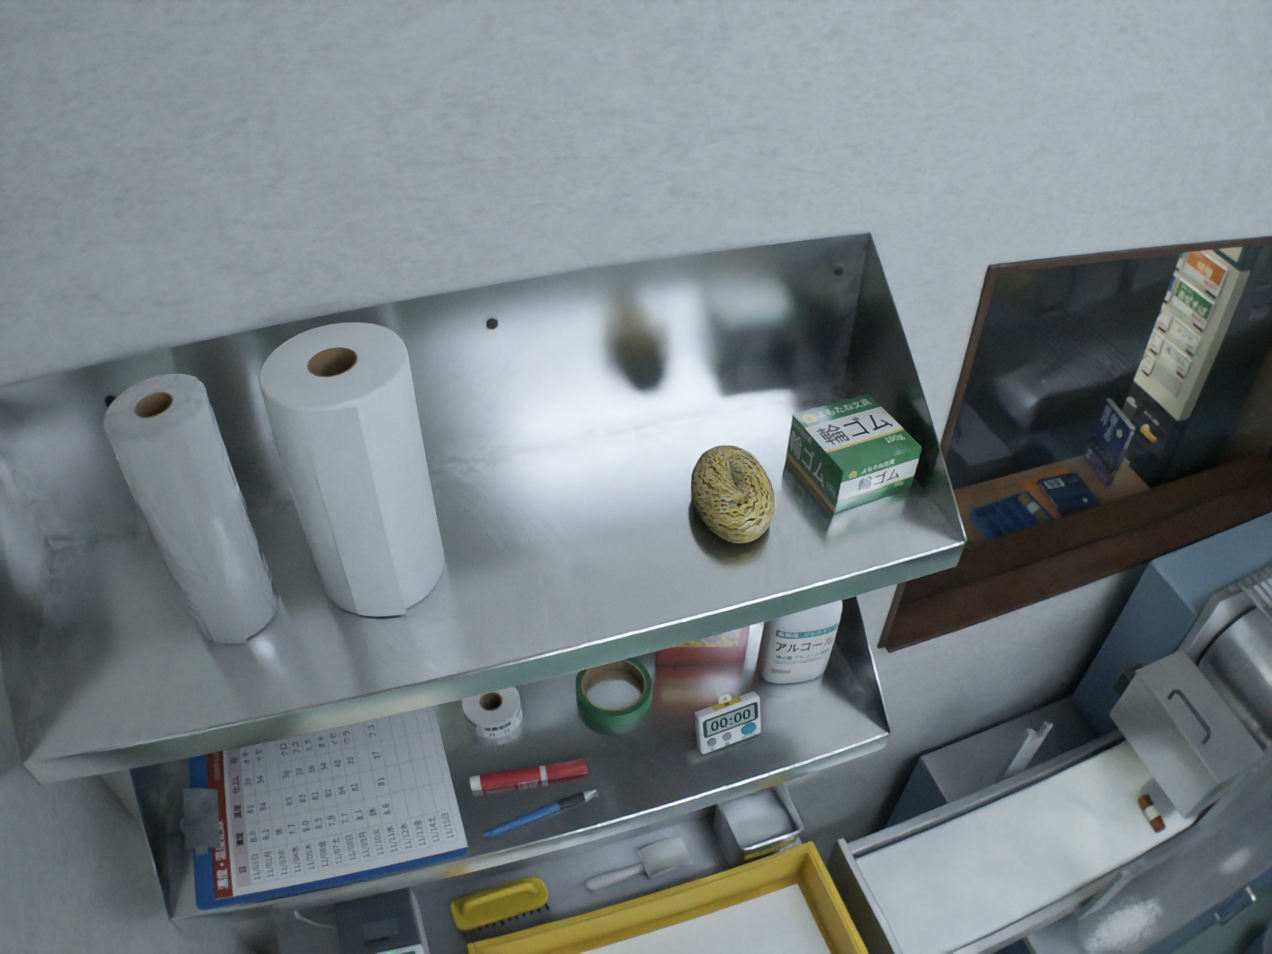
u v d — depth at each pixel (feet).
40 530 2.572
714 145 2.568
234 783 3.244
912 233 3.014
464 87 2.222
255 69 2.000
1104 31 2.686
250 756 3.342
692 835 4.933
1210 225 3.498
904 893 4.507
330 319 2.511
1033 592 4.980
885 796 6.266
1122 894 4.709
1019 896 4.450
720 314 2.965
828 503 2.884
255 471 2.751
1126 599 5.595
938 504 2.884
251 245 2.296
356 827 3.144
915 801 5.688
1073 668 6.005
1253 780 4.255
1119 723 4.745
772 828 4.681
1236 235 3.602
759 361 3.152
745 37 2.369
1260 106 3.130
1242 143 3.236
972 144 2.843
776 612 2.664
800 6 2.352
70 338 2.255
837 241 2.921
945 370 3.518
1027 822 4.798
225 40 1.926
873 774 5.902
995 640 5.221
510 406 2.929
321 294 2.465
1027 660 5.596
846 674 3.741
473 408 2.885
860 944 4.105
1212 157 3.234
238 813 3.147
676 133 2.505
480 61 2.189
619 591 2.613
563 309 2.757
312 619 2.501
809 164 2.709
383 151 2.261
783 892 4.622
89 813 3.214
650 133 2.480
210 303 2.357
